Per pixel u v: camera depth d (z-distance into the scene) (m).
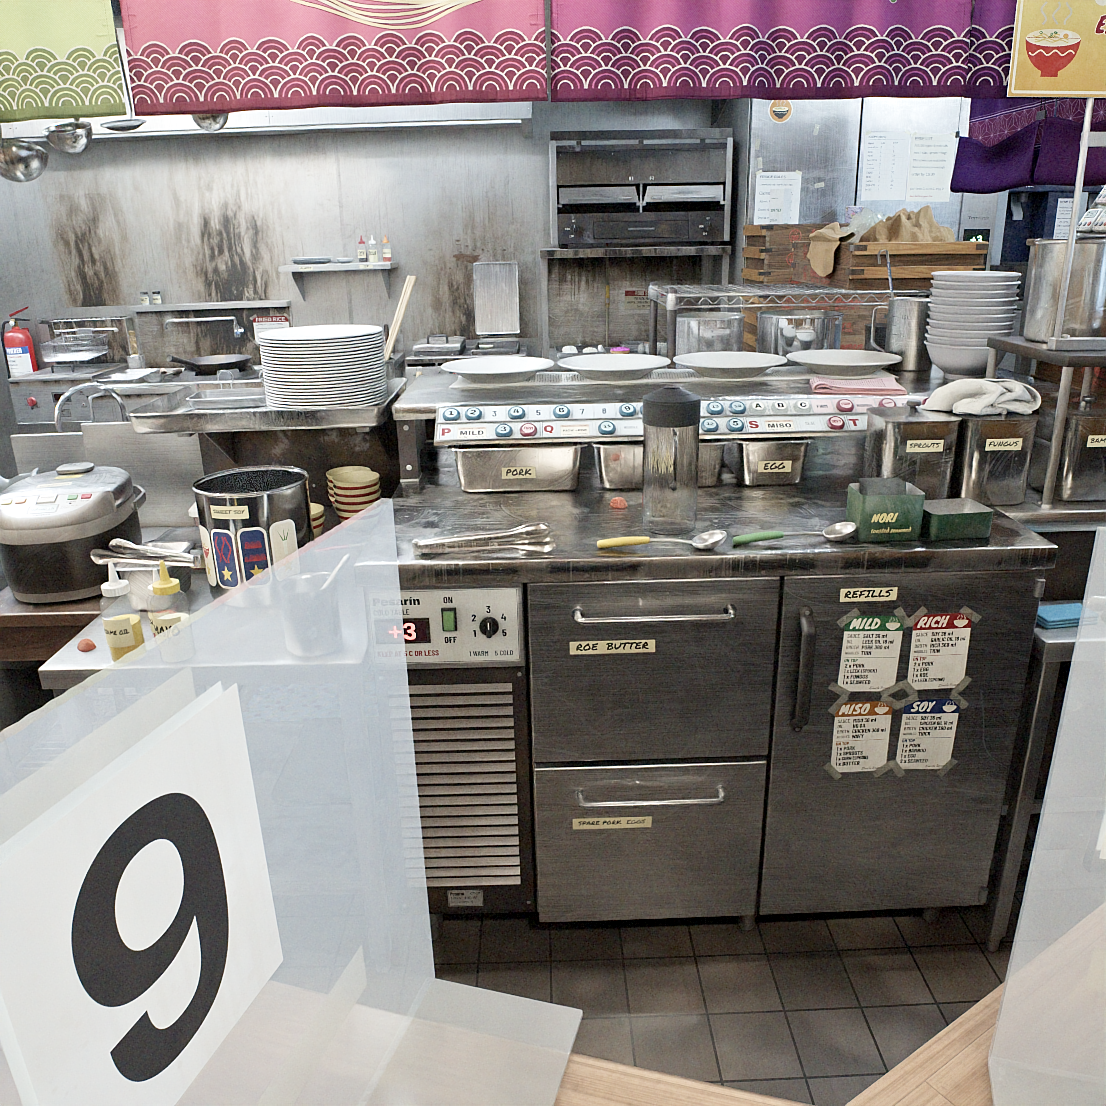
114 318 4.946
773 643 1.578
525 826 1.735
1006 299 2.017
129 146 4.742
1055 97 1.563
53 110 1.535
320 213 4.880
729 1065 1.594
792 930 1.907
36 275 4.956
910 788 1.687
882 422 1.707
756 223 4.186
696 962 1.830
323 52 1.514
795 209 4.167
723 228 4.396
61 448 2.460
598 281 5.022
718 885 1.755
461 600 1.551
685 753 1.651
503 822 1.719
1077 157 2.705
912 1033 1.645
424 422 2.358
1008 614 1.568
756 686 1.607
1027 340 1.828
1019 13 1.472
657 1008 1.721
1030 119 3.029
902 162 4.103
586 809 1.641
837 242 2.476
